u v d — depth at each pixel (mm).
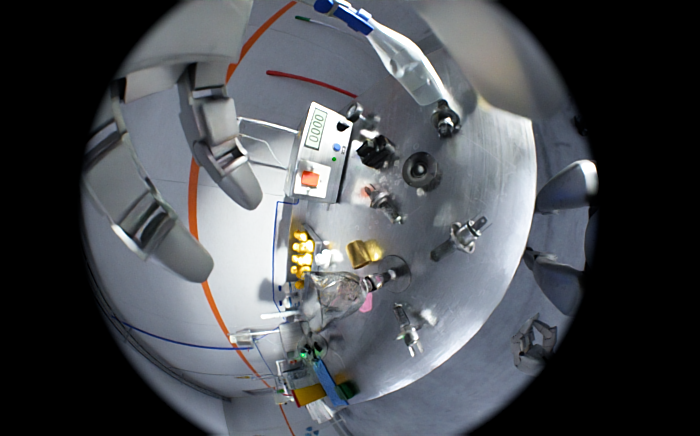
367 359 177
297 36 381
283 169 620
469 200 109
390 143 215
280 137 571
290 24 308
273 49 365
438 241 139
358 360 196
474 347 254
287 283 584
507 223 66
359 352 203
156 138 192
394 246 201
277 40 343
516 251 51
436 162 137
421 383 354
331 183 357
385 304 190
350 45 564
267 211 622
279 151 587
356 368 191
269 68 411
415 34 398
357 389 153
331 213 411
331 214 411
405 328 120
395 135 217
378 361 154
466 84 84
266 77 426
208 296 471
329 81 603
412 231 176
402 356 122
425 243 155
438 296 120
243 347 596
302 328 585
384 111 244
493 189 82
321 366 338
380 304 199
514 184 59
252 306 649
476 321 64
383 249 220
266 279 681
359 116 287
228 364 509
